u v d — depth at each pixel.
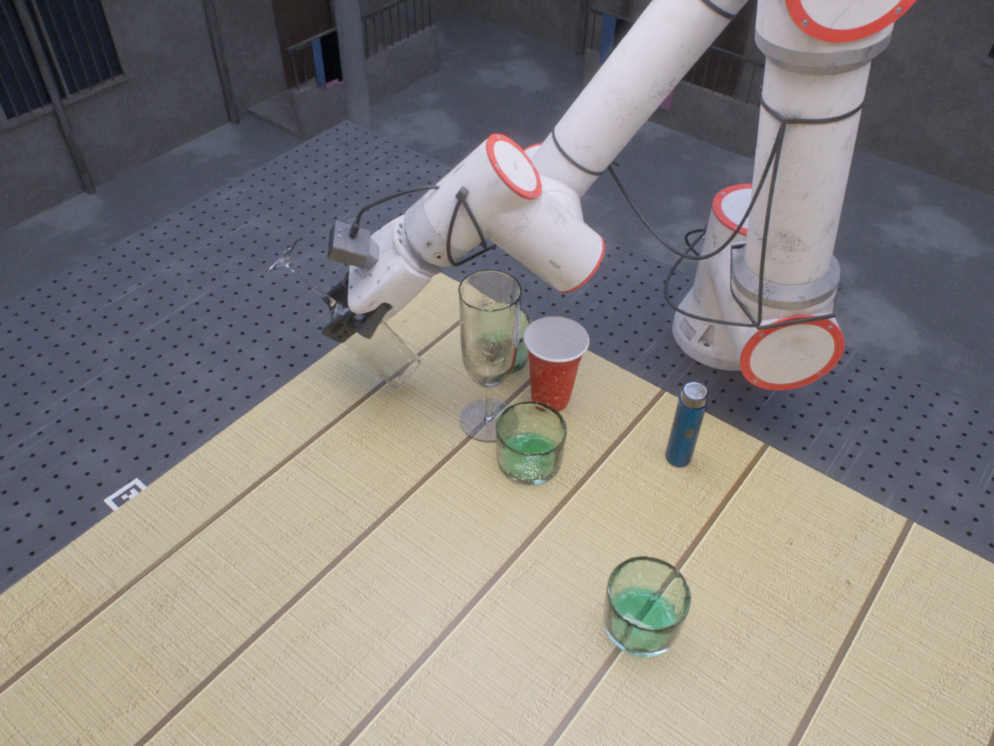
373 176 1.480
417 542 0.949
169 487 0.996
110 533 0.950
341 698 0.822
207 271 1.285
